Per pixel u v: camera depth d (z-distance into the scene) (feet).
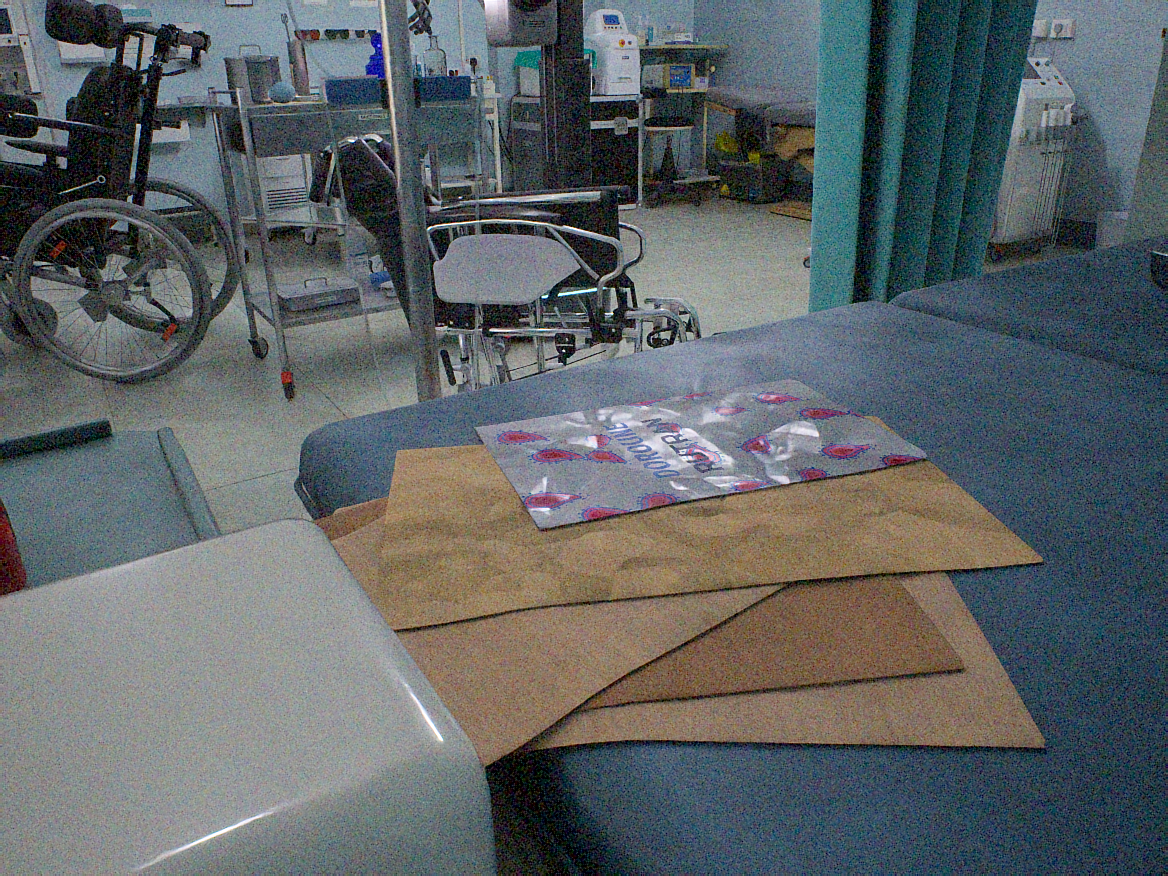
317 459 1.784
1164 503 1.463
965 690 1.031
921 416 1.852
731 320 10.774
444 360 6.319
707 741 0.972
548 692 1.048
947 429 1.783
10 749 0.336
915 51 5.253
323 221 13.906
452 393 8.537
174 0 15.339
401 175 2.759
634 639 1.127
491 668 1.104
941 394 1.972
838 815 0.869
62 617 0.421
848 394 1.984
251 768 0.327
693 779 0.920
